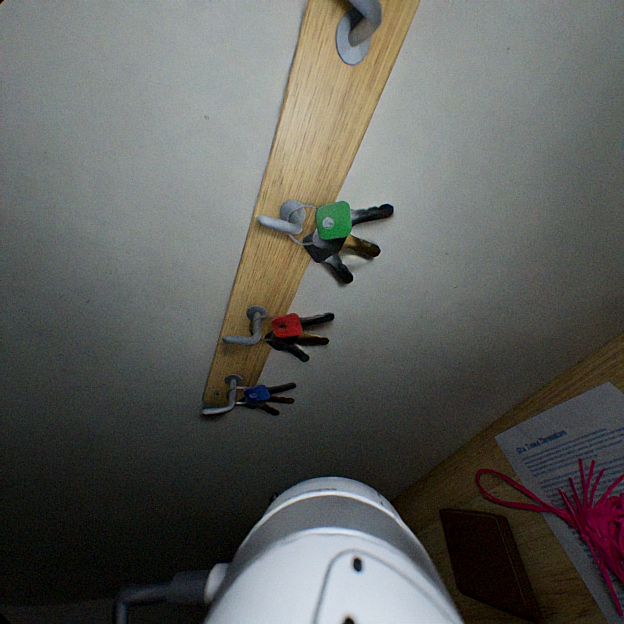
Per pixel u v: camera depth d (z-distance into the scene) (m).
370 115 0.147
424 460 0.472
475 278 0.244
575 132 0.182
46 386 0.254
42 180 0.160
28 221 0.171
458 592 0.407
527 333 0.300
